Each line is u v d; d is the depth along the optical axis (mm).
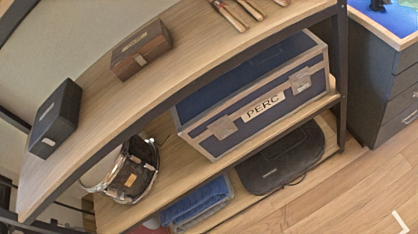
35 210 475
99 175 707
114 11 634
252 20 544
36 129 497
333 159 1418
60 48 593
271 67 694
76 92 594
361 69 902
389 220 1173
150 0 683
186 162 900
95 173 717
